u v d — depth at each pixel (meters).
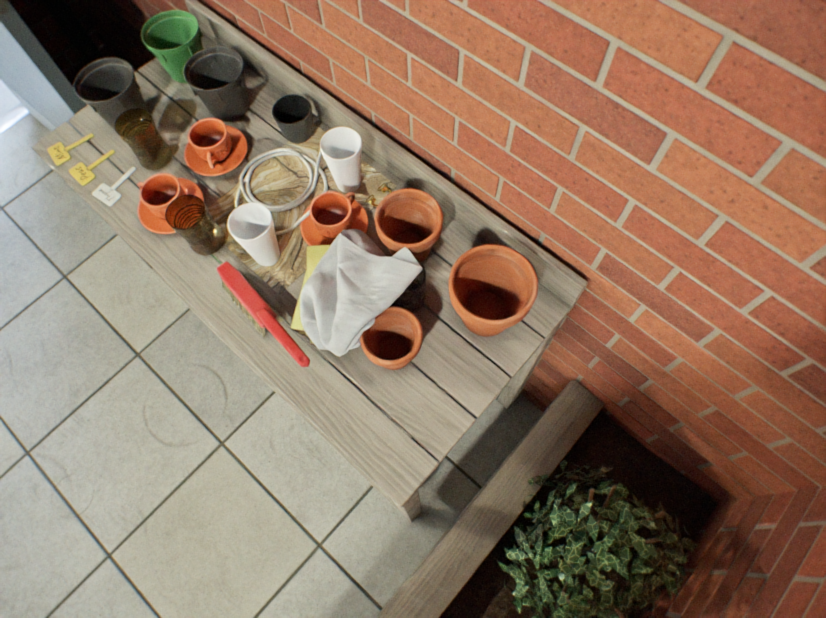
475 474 1.766
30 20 2.151
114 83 1.306
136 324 1.987
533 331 1.105
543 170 0.934
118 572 1.667
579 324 1.230
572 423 1.410
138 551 1.690
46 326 1.989
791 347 0.827
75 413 1.863
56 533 1.712
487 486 1.354
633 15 0.622
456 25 0.831
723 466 1.231
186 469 1.785
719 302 0.862
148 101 1.357
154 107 1.349
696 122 0.664
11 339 1.971
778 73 0.557
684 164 0.721
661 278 0.919
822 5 0.488
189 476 1.782
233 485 1.764
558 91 0.784
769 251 0.726
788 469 1.056
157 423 1.845
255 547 1.690
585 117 0.783
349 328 0.990
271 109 1.340
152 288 2.043
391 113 1.146
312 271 1.088
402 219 1.155
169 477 1.775
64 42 2.302
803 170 0.612
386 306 1.001
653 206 0.815
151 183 1.185
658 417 1.283
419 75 0.985
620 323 1.108
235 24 1.359
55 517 1.731
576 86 0.754
